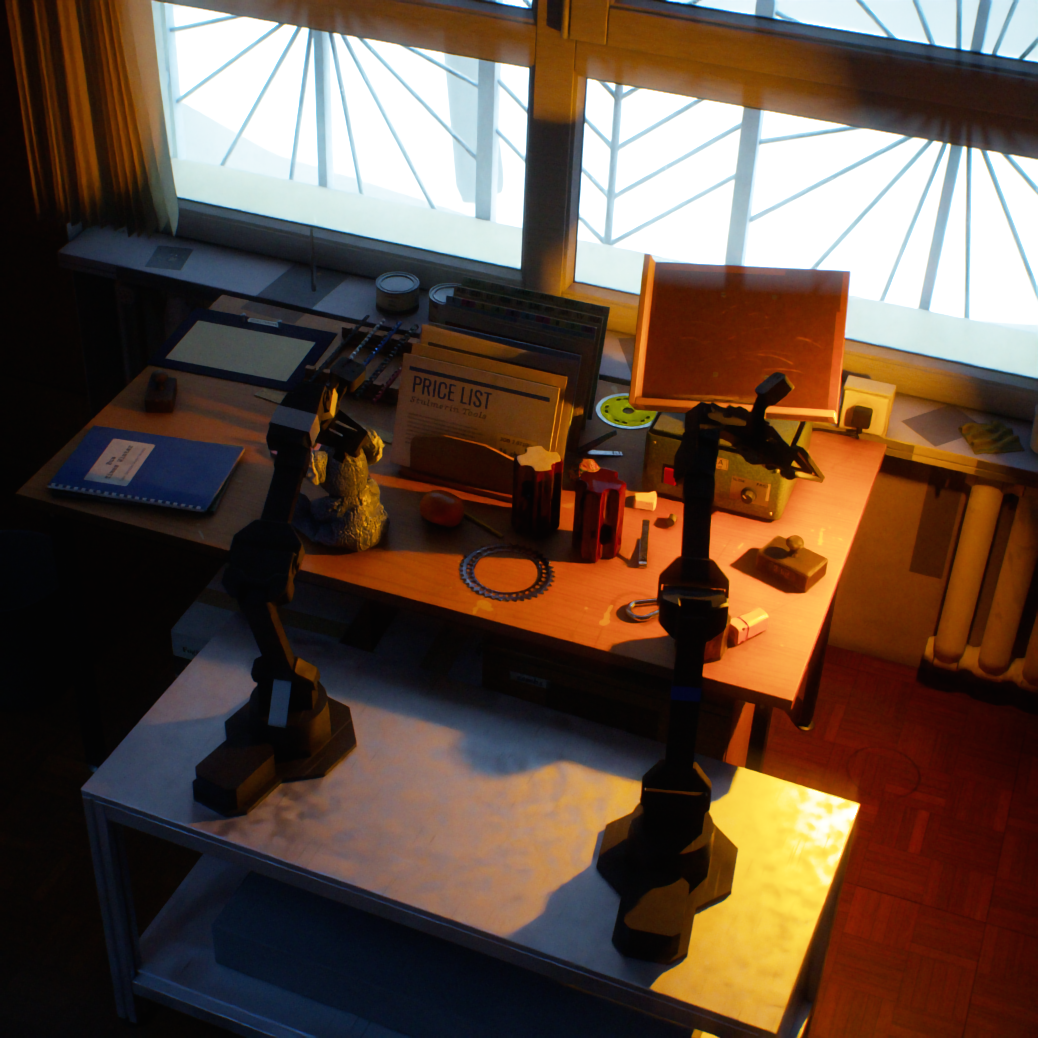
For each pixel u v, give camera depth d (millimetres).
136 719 3723
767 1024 2439
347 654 3024
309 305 3713
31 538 3738
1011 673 3722
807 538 3125
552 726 2899
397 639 3601
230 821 2706
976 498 3481
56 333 4070
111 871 2845
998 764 3707
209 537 3066
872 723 3794
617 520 3003
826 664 3942
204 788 2719
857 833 3535
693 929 2569
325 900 3027
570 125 3440
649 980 2492
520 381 3119
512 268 3705
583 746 2864
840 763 3692
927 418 3450
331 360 3532
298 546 2544
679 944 2535
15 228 3932
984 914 3378
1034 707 3853
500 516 3145
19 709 3719
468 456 3163
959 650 3697
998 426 3429
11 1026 3095
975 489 3483
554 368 3171
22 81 3520
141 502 3113
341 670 2990
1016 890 3430
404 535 3090
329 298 3740
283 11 3520
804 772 3667
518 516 3081
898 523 3744
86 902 3324
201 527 3088
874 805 3599
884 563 3815
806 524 3158
